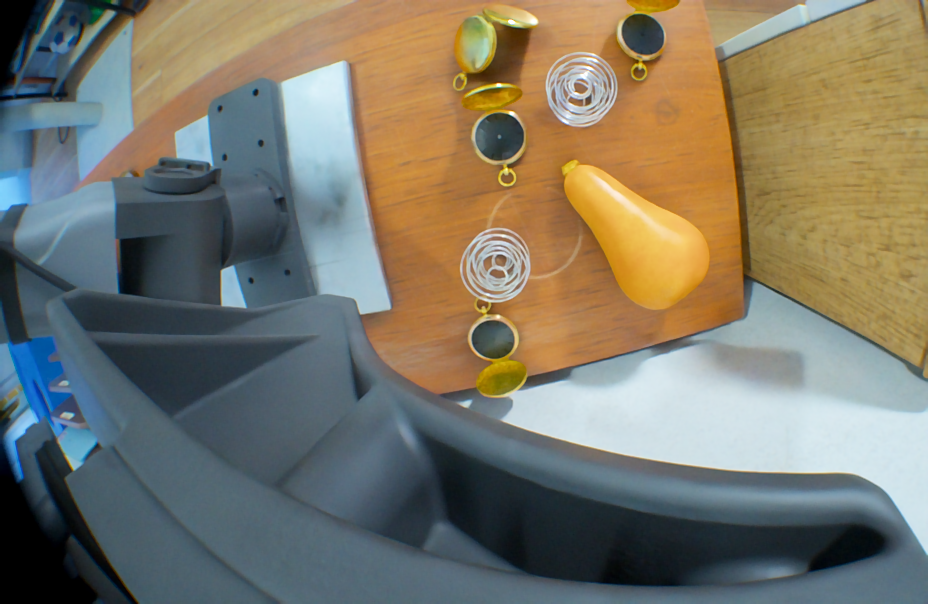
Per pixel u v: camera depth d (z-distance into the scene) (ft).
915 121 0.485
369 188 0.807
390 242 0.846
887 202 0.616
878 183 0.630
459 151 0.818
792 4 3.296
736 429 0.705
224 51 2.583
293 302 0.261
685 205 0.923
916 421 0.516
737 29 3.322
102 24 1.475
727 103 1.154
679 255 0.726
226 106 0.631
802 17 0.689
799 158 0.882
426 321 0.907
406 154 0.801
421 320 0.905
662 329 1.003
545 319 0.948
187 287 0.381
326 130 0.727
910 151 0.520
